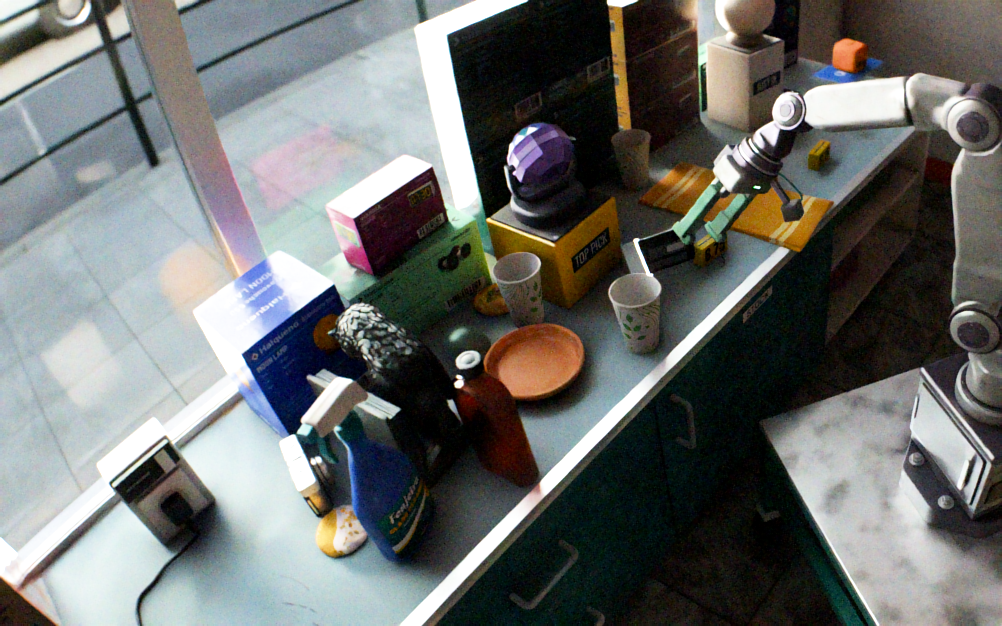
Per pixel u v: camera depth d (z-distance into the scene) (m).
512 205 1.154
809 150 1.665
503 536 0.874
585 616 1.164
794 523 1.322
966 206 0.904
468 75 1.095
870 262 2.109
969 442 1.056
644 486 1.206
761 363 1.476
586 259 1.209
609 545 1.162
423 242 1.103
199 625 0.699
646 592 1.400
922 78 0.850
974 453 1.047
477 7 1.121
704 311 1.229
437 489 0.916
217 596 0.735
